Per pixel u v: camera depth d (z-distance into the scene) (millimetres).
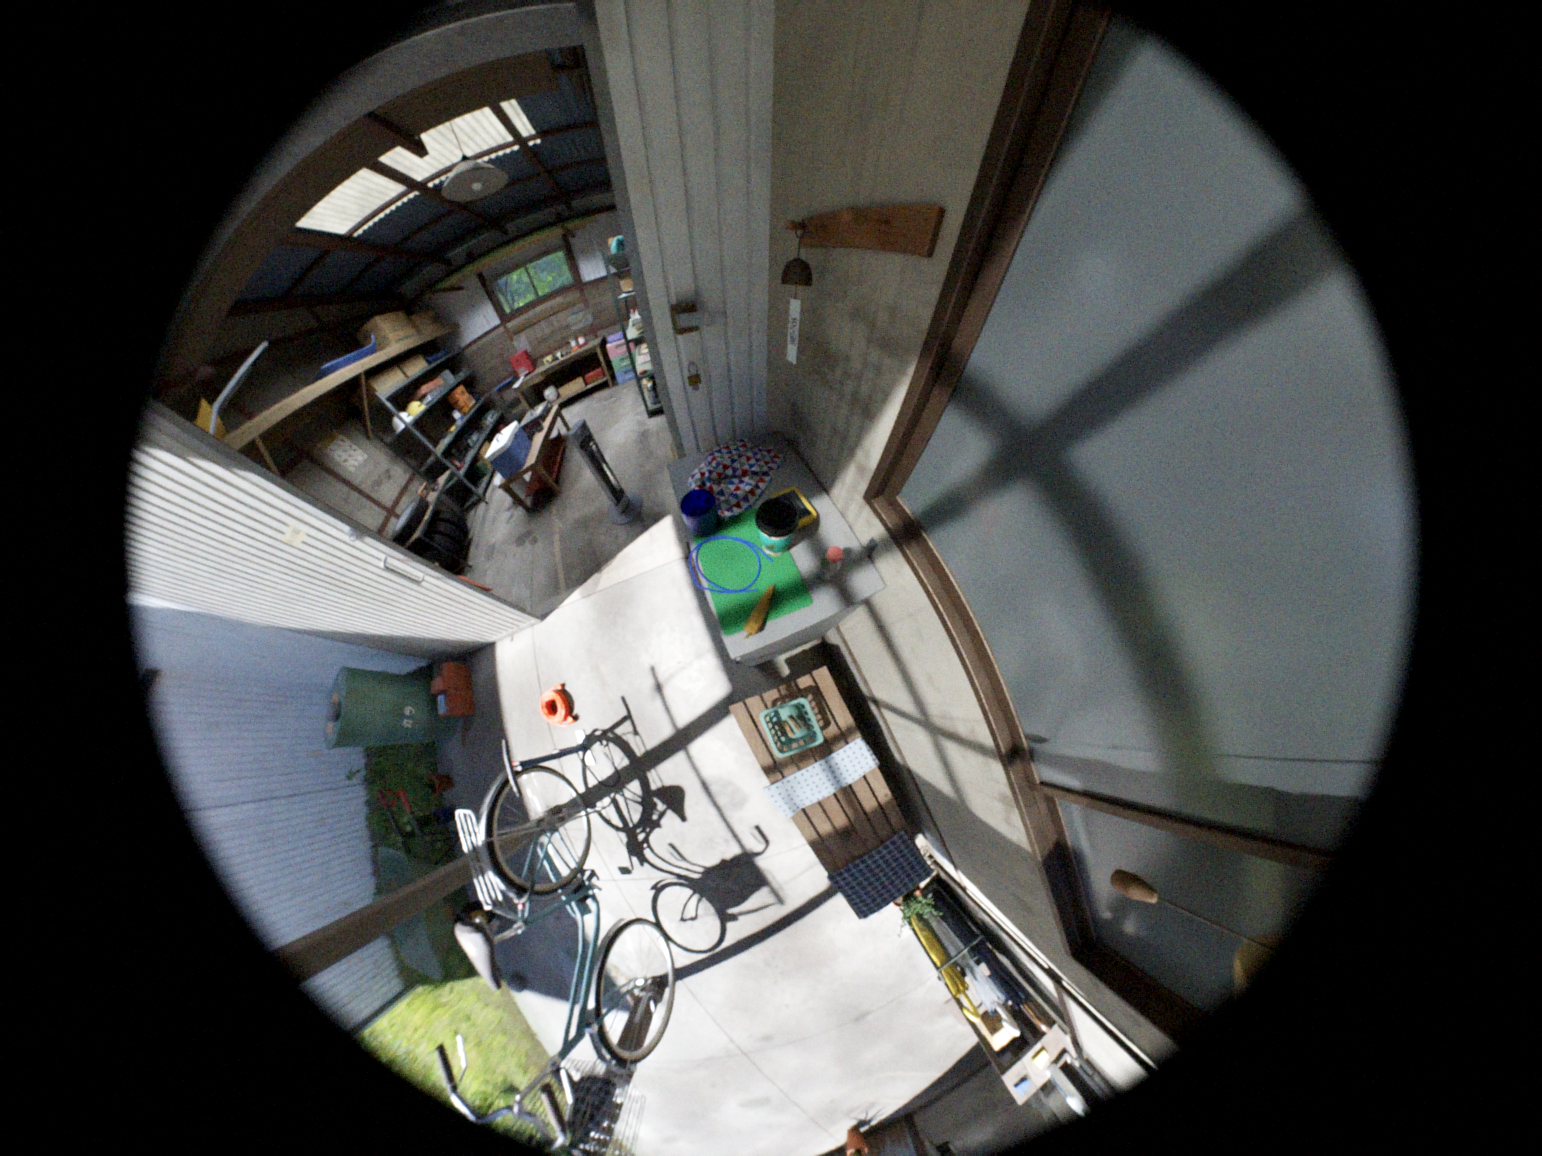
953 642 410
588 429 1090
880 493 544
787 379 655
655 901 426
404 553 324
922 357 255
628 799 801
